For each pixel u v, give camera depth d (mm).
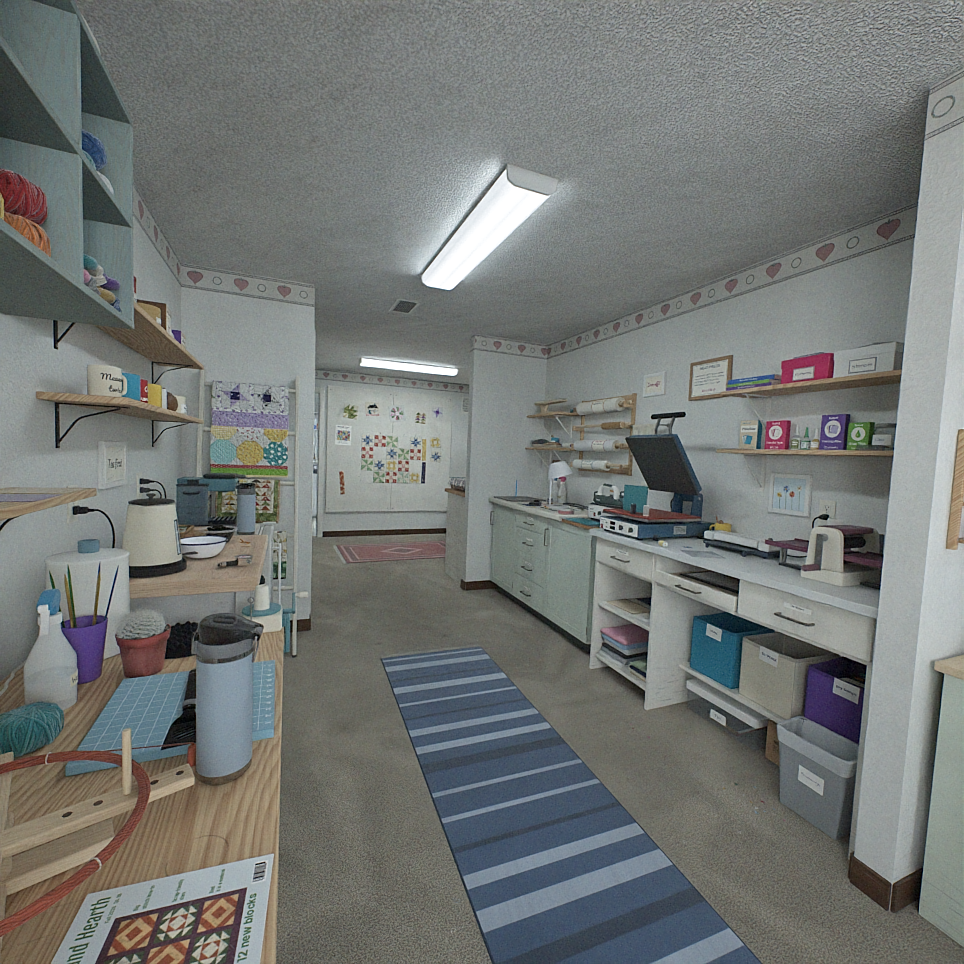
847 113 1412
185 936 503
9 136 811
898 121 1436
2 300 962
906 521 1340
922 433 1309
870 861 1411
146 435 2174
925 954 1245
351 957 1179
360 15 1159
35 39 820
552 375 4403
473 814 1656
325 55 1282
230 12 1165
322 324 4108
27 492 1012
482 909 1313
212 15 1176
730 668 2208
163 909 531
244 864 592
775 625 1767
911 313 1336
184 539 1659
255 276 2970
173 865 590
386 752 1982
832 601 1556
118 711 886
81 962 474
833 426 2080
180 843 622
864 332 2017
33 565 1219
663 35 1179
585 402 3742
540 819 1646
